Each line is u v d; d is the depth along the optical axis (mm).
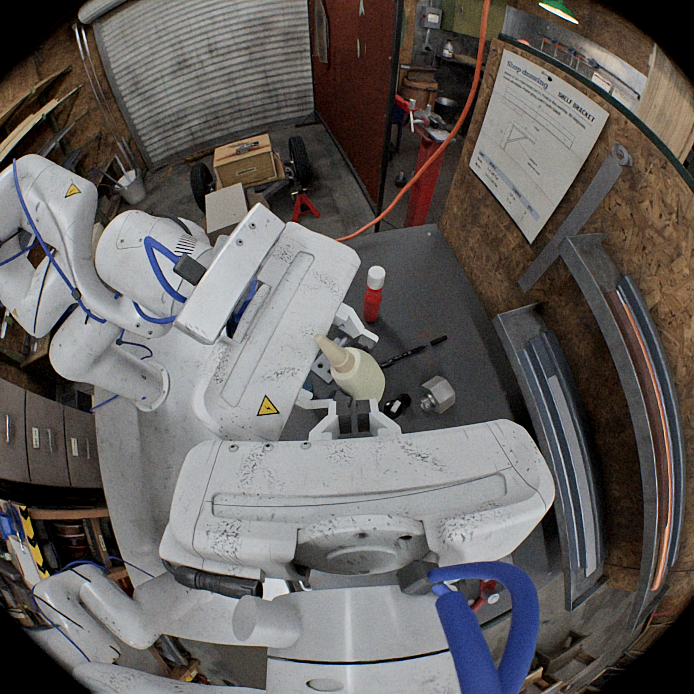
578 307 337
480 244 553
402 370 562
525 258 431
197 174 1554
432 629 52
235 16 1053
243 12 1039
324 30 1066
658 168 117
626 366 185
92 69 787
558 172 280
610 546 242
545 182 314
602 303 206
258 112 2150
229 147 1458
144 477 513
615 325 194
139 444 542
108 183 2097
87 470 1018
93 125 1377
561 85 181
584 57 800
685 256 125
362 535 97
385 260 661
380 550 98
